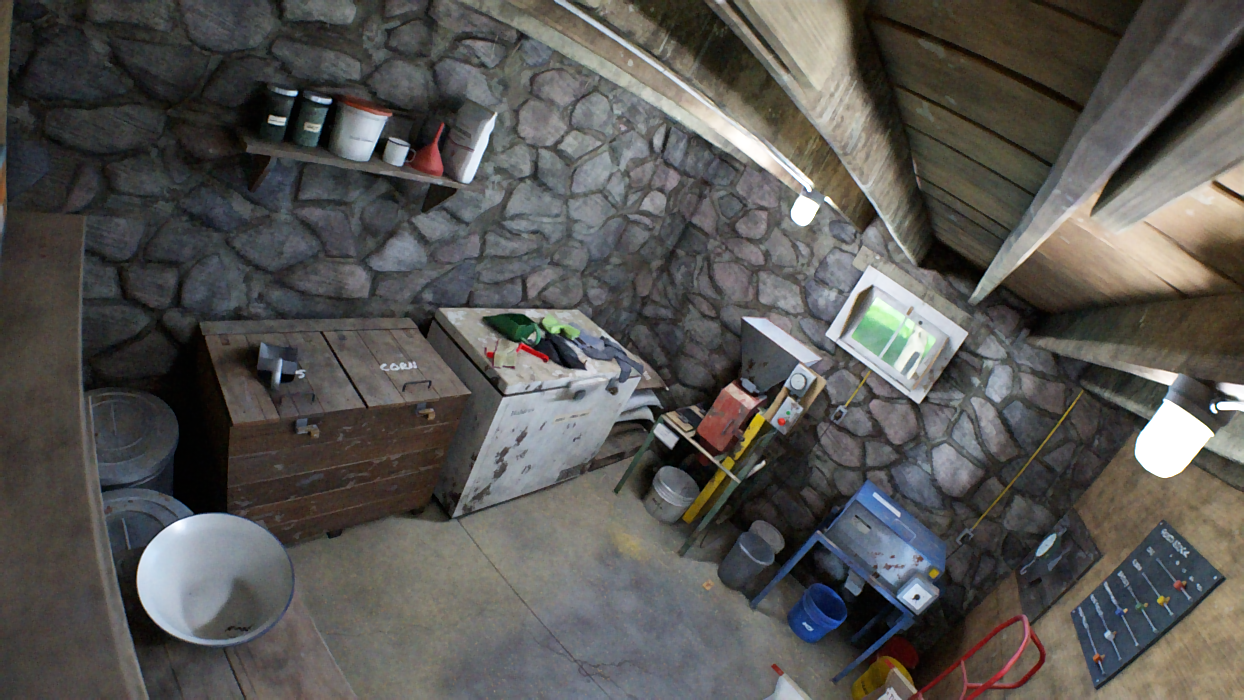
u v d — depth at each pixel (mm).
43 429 259
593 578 2552
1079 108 527
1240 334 497
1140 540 1467
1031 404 2424
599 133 2548
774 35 492
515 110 2112
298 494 1702
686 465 3487
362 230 1946
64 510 230
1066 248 1120
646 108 2641
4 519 201
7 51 736
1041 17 417
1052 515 2331
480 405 2202
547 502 2900
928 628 2763
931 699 2165
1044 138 674
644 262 3603
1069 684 1304
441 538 2316
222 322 1642
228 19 1117
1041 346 1913
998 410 2537
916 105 940
